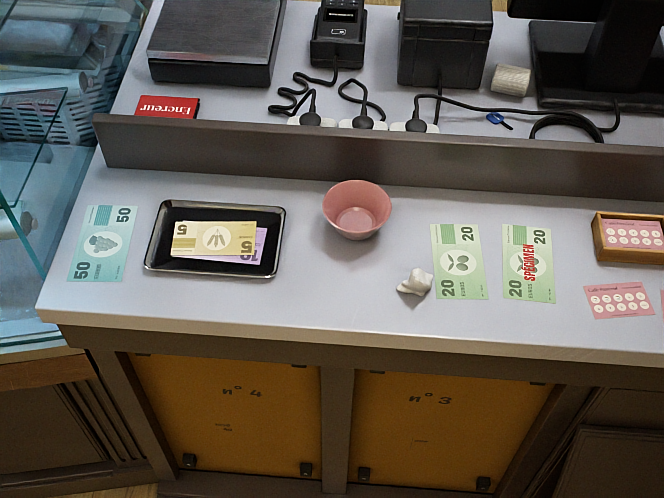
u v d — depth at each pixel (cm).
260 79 122.8
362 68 128.4
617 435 121.0
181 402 140.2
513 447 145.1
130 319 97.8
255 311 97.5
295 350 105.7
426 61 120.4
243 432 149.9
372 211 106.6
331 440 141.6
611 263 102.8
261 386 131.7
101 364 122.7
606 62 117.6
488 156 104.7
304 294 99.2
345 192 106.0
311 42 123.7
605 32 113.9
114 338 107.1
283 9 134.1
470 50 117.9
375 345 98.2
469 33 115.4
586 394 117.6
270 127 104.7
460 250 103.9
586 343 94.8
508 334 95.6
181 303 98.1
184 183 111.4
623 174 105.4
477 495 167.3
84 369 124.4
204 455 162.5
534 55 128.1
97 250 103.4
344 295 99.1
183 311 97.4
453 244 104.6
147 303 98.1
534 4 120.1
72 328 105.7
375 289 99.8
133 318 97.5
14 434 150.3
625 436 121.0
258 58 119.5
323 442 142.7
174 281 100.3
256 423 145.6
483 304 98.4
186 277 100.7
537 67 125.8
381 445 149.7
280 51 131.1
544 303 98.6
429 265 102.3
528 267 102.2
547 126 119.7
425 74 122.6
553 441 133.6
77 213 107.6
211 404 139.9
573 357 96.6
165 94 123.8
